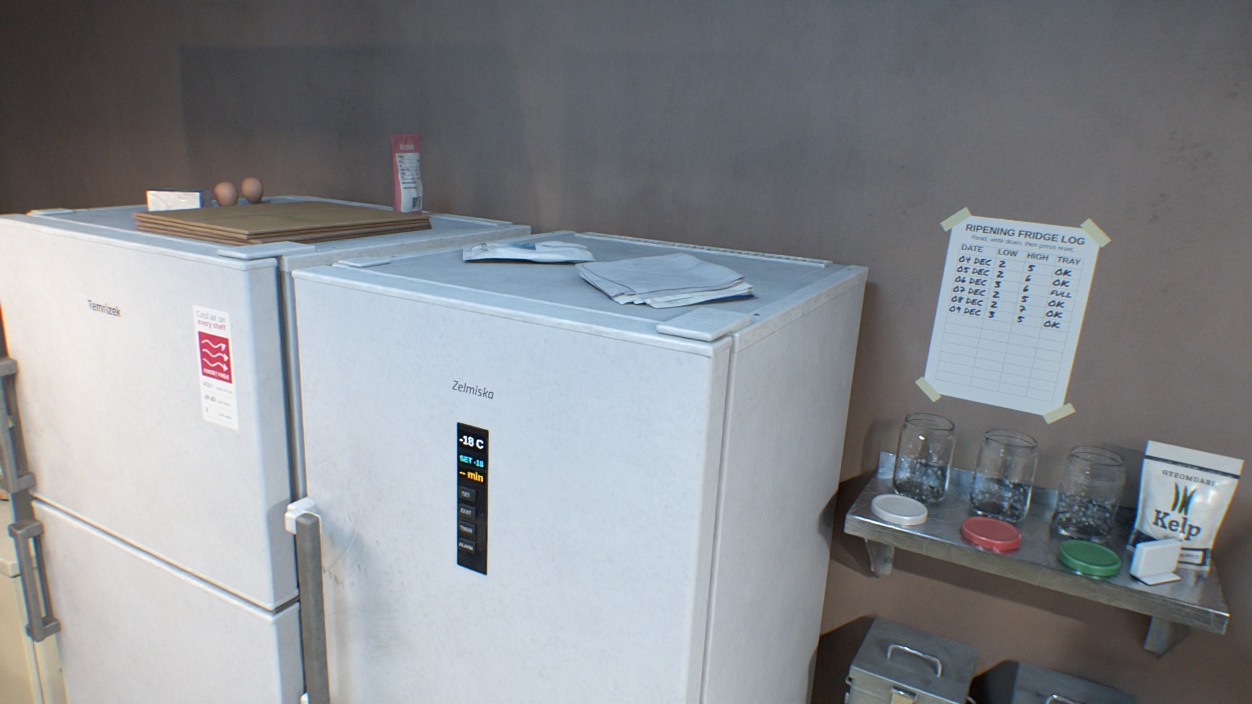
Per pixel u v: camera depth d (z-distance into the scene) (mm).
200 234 1275
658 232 1569
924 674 1329
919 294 1361
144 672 1500
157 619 1431
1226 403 1182
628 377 858
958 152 1286
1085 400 1275
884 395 1426
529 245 1267
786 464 1124
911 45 1285
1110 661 1339
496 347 937
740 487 962
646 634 921
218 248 1231
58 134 2488
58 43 2387
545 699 1021
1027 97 1223
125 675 1541
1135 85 1153
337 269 1093
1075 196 1221
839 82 1350
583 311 927
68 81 2403
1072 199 1224
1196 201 1148
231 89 2063
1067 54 1185
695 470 844
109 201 2428
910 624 1496
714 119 1466
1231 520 1211
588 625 961
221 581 1302
